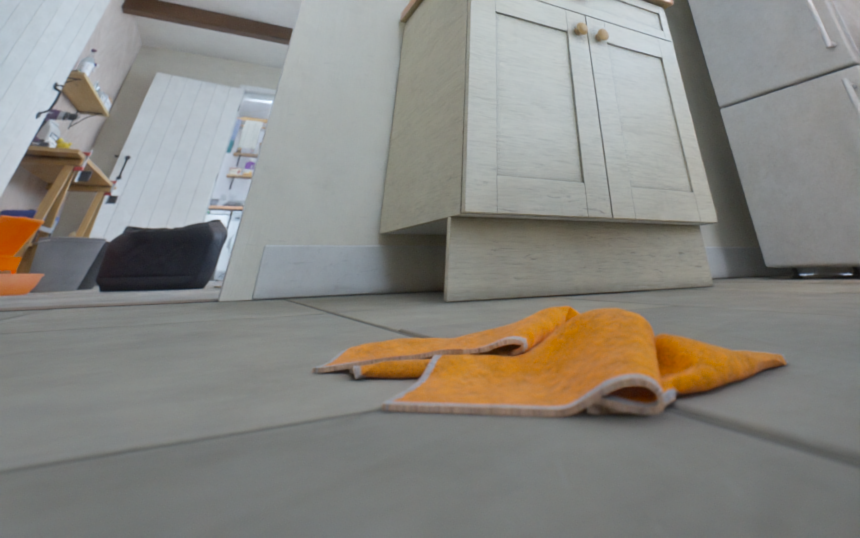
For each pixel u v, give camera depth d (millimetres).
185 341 418
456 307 724
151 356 342
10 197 2973
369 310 707
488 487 123
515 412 184
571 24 1289
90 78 3733
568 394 194
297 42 1440
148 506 117
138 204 4145
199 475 135
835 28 1693
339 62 1481
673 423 171
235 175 6688
